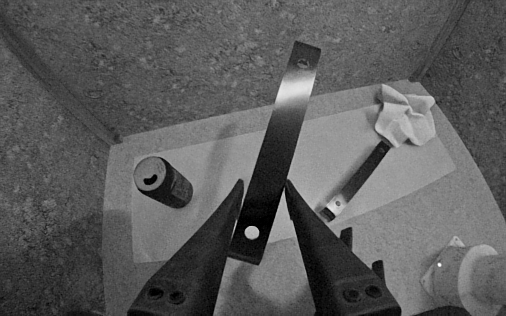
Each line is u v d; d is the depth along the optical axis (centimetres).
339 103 49.4
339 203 35.9
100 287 24.5
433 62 47.3
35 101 22.1
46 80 23.7
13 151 16.8
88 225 28.4
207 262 5.7
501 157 31.3
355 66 45.1
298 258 30.7
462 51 37.4
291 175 39.3
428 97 43.0
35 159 20.6
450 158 39.9
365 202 35.8
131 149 42.4
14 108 17.8
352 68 45.5
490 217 30.8
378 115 45.7
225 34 31.2
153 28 26.5
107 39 25.0
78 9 19.7
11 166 16.0
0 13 13.4
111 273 27.1
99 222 31.6
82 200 29.0
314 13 31.7
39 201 19.4
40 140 22.3
